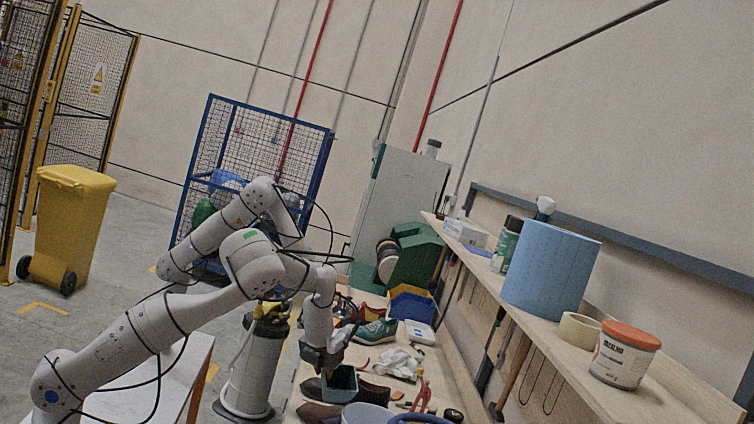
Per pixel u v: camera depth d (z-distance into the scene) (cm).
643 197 122.2
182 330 82.4
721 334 81.7
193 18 710.3
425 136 638.8
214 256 505.5
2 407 211.7
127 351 79.6
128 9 704.5
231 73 722.1
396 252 344.8
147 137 728.3
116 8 703.4
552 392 127.9
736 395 68.6
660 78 127.9
